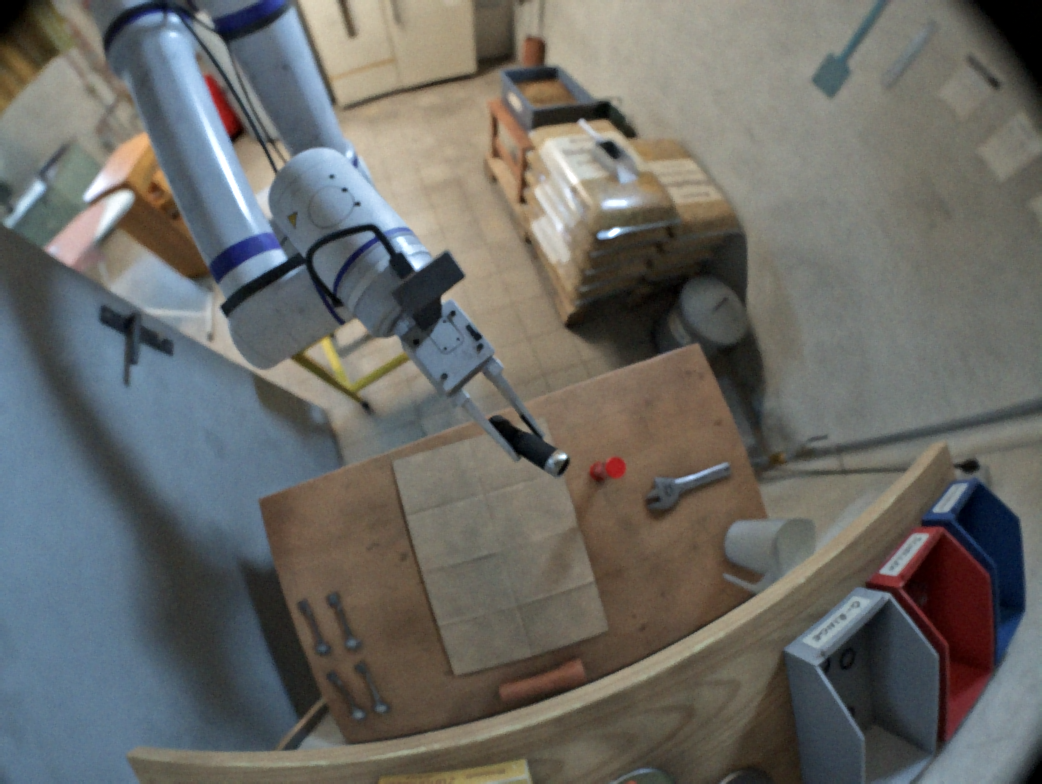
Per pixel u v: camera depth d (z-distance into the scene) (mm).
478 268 1662
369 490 607
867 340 811
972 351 463
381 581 574
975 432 493
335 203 250
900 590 161
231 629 539
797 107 667
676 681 188
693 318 1230
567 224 1194
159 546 450
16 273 227
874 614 175
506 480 608
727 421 635
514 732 182
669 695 186
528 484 606
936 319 549
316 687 698
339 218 251
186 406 633
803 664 166
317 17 1239
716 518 596
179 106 219
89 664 232
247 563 677
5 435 209
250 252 325
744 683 185
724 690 185
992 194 273
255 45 285
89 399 372
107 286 1066
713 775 168
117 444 418
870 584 191
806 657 166
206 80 1411
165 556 455
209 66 1223
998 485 301
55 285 307
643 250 1203
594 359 1562
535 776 174
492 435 327
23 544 204
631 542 589
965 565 145
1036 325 269
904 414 734
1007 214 257
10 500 201
